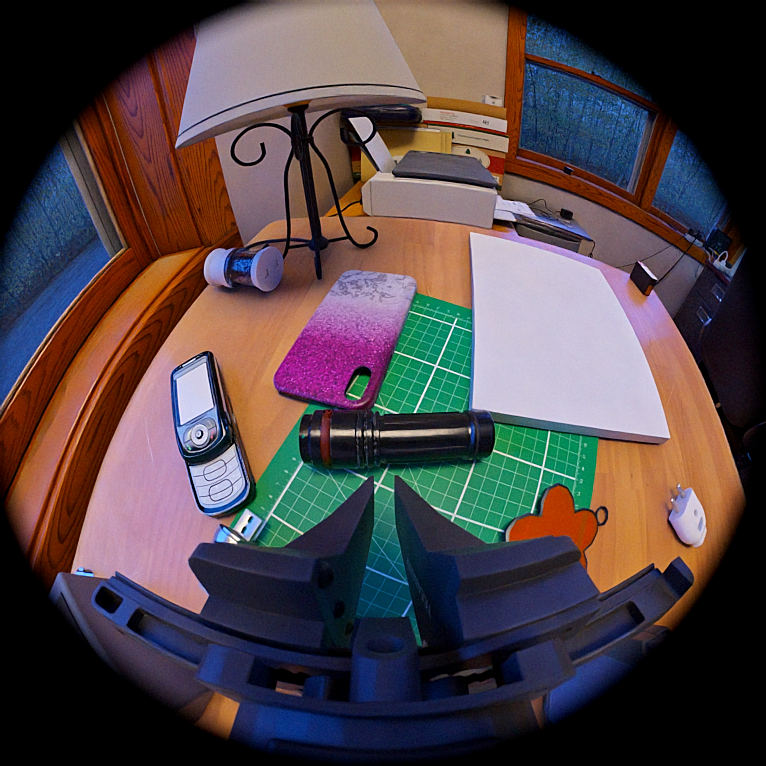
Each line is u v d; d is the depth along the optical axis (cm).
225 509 14.4
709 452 12.8
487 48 46.0
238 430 19.3
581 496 14.3
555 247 35.5
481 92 66.5
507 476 16.1
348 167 89.1
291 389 19.8
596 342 21.0
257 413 20.1
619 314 23.9
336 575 5.5
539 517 13.4
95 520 13.1
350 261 31.9
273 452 18.2
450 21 38.8
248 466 17.0
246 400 20.9
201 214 30.2
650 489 13.2
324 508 15.6
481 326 22.3
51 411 17.0
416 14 38.5
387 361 20.9
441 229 37.0
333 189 26.6
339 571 5.7
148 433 19.0
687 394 17.7
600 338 21.4
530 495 15.1
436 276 29.4
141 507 14.9
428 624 5.5
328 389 19.6
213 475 15.9
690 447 14.0
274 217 52.7
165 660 6.3
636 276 30.1
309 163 23.4
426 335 23.6
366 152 54.6
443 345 22.9
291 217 59.9
